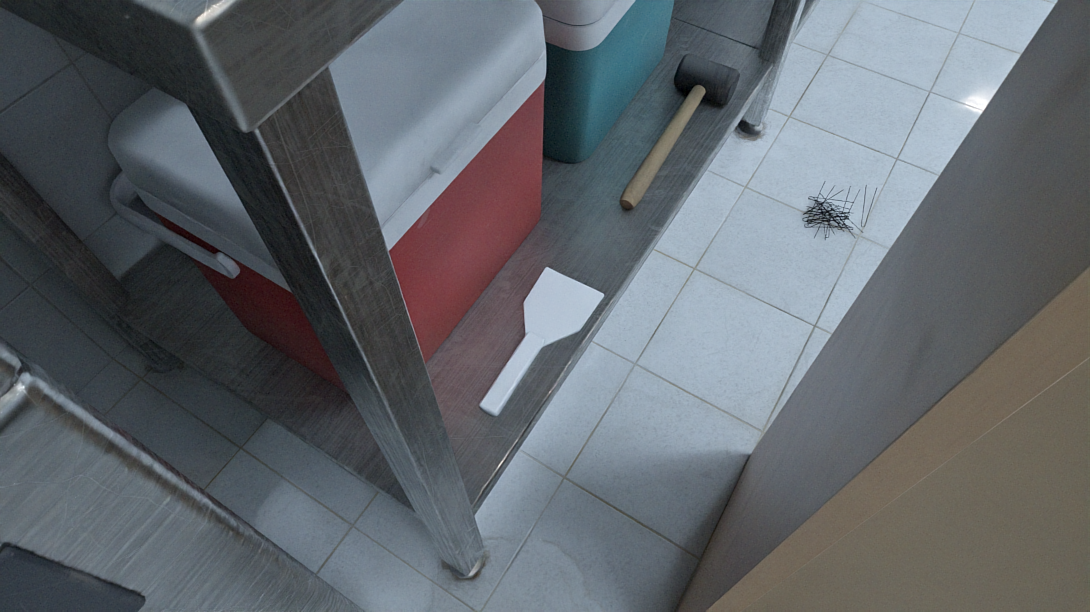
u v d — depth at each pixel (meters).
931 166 1.293
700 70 1.107
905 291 0.414
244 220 0.595
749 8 1.269
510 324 0.928
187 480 0.235
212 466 1.007
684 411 1.045
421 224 0.714
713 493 0.980
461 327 0.927
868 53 1.458
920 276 0.391
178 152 0.632
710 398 1.055
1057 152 0.249
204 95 0.202
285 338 0.829
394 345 0.422
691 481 0.989
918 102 1.381
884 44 1.472
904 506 0.334
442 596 0.913
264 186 0.285
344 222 0.322
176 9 0.180
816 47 1.469
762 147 1.322
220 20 0.183
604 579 0.922
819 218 1.231
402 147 0.636
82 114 0.879
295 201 0.287
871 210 1.241
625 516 0.964
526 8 0.735
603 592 0.913
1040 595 0.329
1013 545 0.310
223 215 0.606
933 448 0.261
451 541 0.748
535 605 0.906
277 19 0.198
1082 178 0.210
